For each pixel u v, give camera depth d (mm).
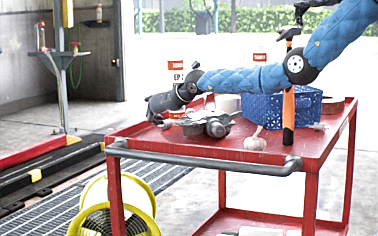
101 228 1876
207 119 1417
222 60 10647
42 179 3208
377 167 3359
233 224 2097
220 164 1139
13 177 3243
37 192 2978
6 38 5492
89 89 6364
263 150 1264
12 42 5592
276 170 1082
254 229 1851
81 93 6435
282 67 1145
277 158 1162
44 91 6207
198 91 1297
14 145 4178
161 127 1538
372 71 8615
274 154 1163
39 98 6056
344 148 3865
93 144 3801
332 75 8101
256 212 2159
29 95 5951
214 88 1262
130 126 1477
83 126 4848
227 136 1446
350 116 1653
